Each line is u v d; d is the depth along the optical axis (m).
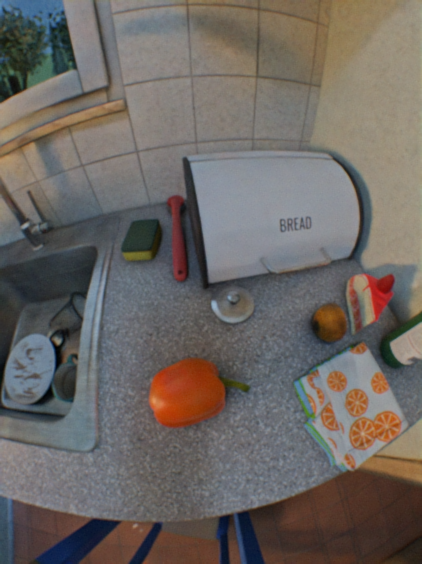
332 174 0.304
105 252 0.394
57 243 0.427
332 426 0.175
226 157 0.311
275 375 0.238
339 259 0.364
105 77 0.270
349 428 0.168
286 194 0.286
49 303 0.510
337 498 0.525
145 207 0.502
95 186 0.428
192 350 0.265
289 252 0.314
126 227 0.449
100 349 0.264
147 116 0.337
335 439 0.164
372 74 0.190
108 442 0.181
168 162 0.430
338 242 0.322
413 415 0.165
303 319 0.287
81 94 0.287
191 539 0.456
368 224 0.329
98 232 0.441
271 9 0.186
